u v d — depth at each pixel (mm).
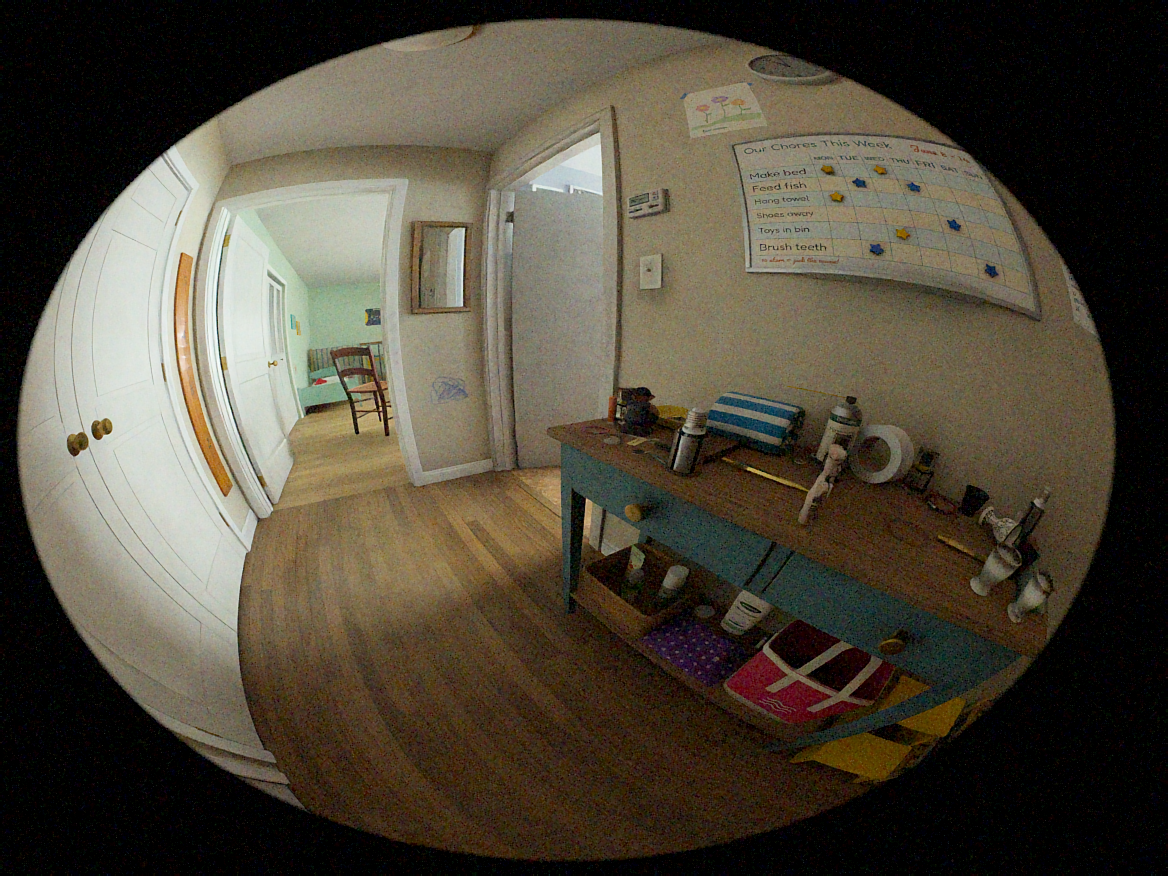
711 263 563
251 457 1247
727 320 594
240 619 603
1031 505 119
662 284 687
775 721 315
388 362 1405
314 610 774
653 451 499
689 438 386
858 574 208
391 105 357
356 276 4018
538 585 1044
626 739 418
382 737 344
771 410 466
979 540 174
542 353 1683
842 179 225
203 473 809
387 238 1098
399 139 703
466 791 200
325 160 625
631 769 305
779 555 307
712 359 659
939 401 299
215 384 933
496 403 1769
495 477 1884
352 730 336
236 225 665
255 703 277
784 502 337
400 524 1370
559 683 629
